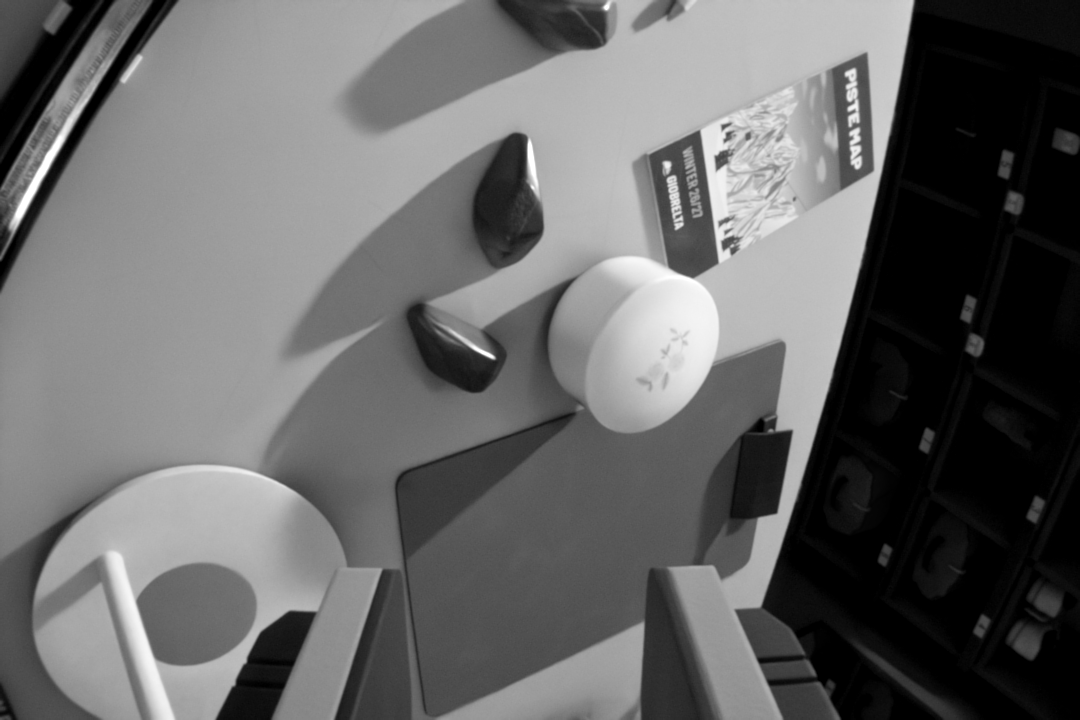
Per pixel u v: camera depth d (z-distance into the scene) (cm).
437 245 46.5
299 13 37.1
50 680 43.8
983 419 167.3
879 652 187.6
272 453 46.3
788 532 209.3
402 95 41.7
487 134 45.2
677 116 51.5
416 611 56.9
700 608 8.3
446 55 42.0
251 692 7.4
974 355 160.4
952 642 174.3
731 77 52.5
